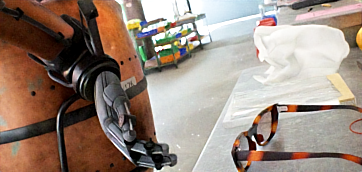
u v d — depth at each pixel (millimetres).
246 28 11513
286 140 437
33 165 578
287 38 666
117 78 470
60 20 477
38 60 518
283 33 670
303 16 1024
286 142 432
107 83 450
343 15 856
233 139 488
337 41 656
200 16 9433
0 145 575
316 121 469
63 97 576
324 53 668
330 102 489
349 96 486
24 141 568
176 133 3245
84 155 598
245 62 5754
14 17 387
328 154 311
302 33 667
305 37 666
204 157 455
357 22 851
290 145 420
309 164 363
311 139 420
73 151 589
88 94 478
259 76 793
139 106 686
